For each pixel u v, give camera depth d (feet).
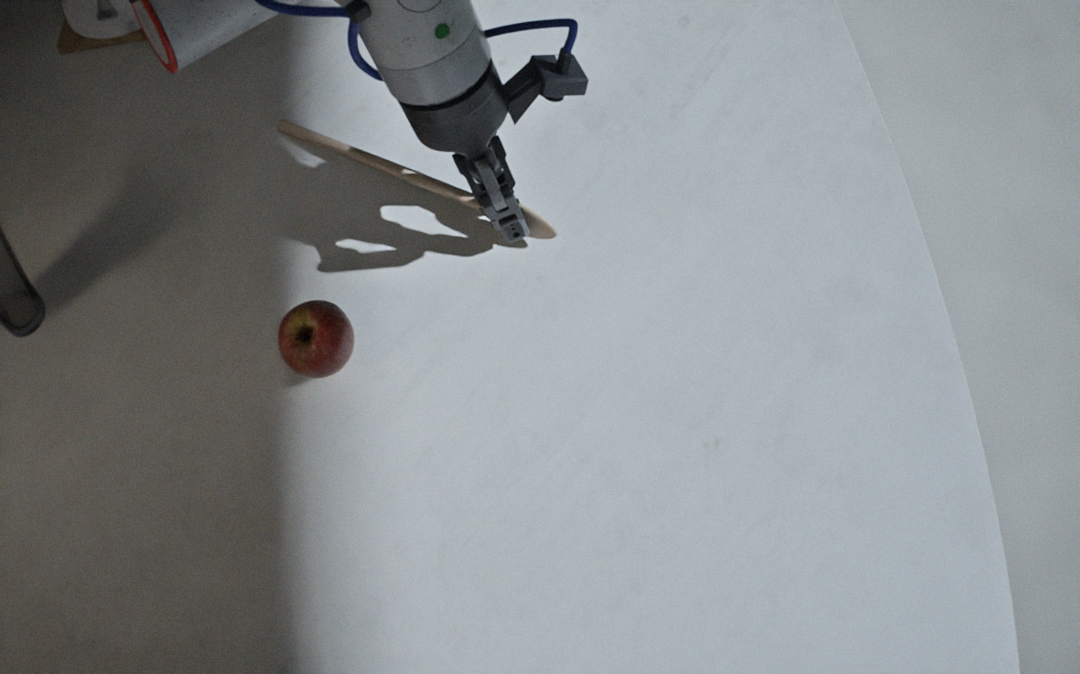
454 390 2.451
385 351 2.487
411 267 2.599
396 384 2.449
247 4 1.946
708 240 2.688
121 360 2.430
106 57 2.891
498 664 2.153
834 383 2.515
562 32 3.003
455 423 2.412
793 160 2.833
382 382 2.449
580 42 2.988
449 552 2.267
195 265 2.567
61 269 2.539
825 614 2.236
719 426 2.446
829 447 2.434
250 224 2.633
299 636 2.152
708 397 2.480
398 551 2.260
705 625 2.217
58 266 2.542
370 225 2.650
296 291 2.549
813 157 2.844
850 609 2.243
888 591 2.266
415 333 2.514
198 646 2.118
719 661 2.178
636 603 2.235
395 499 2.317
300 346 2.288
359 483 2.329
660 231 2.692
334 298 2.546
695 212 2.727
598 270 2.626
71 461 2.296
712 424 2.447
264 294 2.540
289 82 2.862
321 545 2.254
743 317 2.588
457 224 2.666
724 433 2.438
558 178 2.751
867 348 2.567
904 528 2.342
